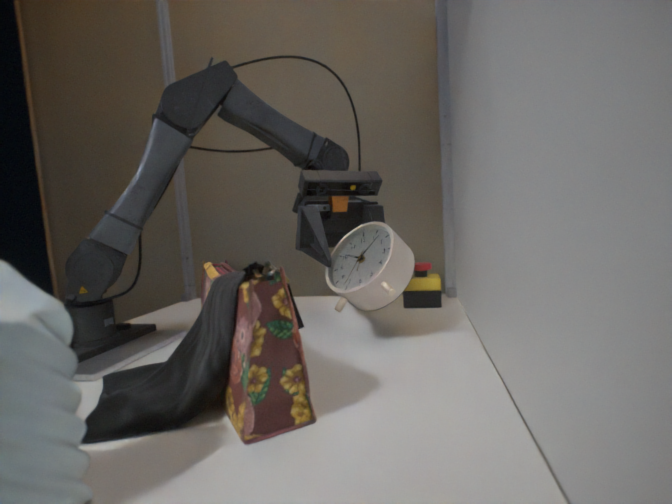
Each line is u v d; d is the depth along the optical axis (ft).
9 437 0.632
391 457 0.858
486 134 1.310
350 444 0.919
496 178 1.182
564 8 0.620
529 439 0.892
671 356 0.392
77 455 0.734
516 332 1.018
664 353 0.403
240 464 0.869
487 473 0.784
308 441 0.944
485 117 1.315
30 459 0.666
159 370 1.181
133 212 1.740
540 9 0.732
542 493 0.718
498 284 1.219
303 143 2.065
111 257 1.721
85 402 1.259
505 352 1.160
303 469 0.836
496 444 0.881
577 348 0.626
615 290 0.498
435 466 0.817
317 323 2.082
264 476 0.822
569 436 0.677
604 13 0.496
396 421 1.011
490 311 1.375
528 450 0.851
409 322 1.978
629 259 0.462
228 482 0.810
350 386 1.247
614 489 0.523
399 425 0.990
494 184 1.215
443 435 0.931
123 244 1.731
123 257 1.741
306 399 1.048
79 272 1.651
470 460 0.829
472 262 1.769
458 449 0.871
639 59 0.425
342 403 1.133
